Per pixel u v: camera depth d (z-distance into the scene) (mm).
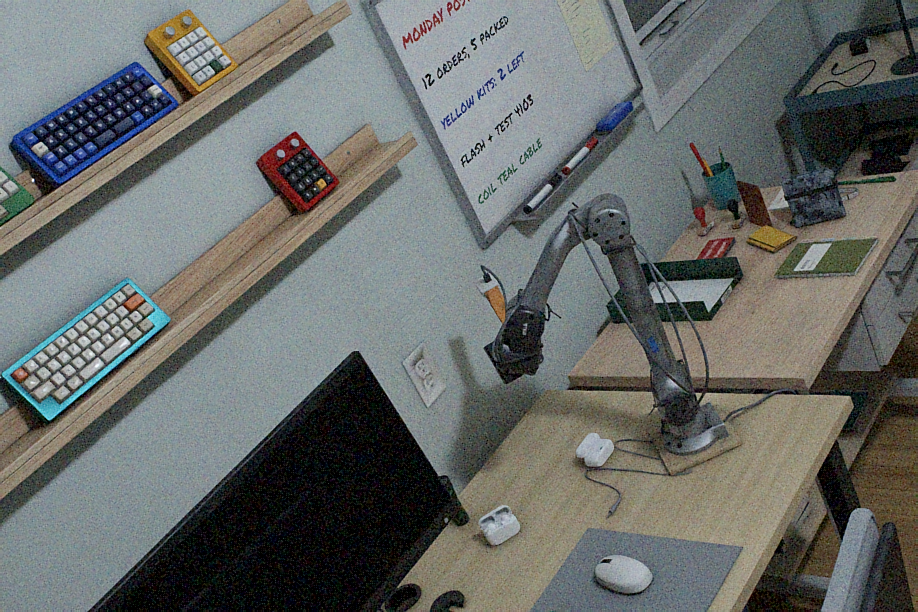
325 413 1614
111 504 1717
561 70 2524
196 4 1835
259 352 1922
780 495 1798
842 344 2398
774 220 2595
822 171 2419
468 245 2308
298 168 1927
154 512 1771
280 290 1955
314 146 2013
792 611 2590
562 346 2533
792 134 3351
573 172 2443
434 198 2236
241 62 1885
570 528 1958
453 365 2273
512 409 2405
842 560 1407
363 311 2096
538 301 1864
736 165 3108
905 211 2382
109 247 1718
